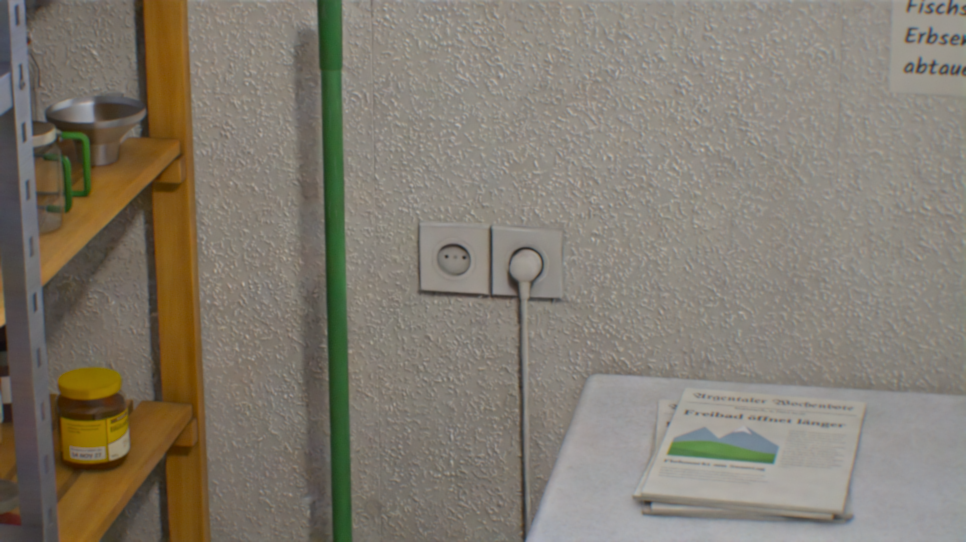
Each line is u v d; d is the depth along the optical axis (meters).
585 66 2.724
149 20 2.779
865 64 2.650
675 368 2.817
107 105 2.776
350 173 2.829
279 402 2.946
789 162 2.706
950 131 2.652
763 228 2.738
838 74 2.661
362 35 2.770
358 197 2.836
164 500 3.026
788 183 2.715
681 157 2.733
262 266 2.892
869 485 2.437
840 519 2.352
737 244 2.751
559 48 2.723
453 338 2.868
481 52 2.745
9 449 2.801
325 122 2.680
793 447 2.485
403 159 2.808
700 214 2.750
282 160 2.842
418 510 2.952
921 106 2.651
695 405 2.598
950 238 2.692
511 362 2.861
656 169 2.744
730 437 2.514
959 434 2.554
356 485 2.959
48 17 2.849
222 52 2.815
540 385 2.862
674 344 2.808
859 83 2.659
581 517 2.385
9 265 2.074
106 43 2.844
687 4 2.674
